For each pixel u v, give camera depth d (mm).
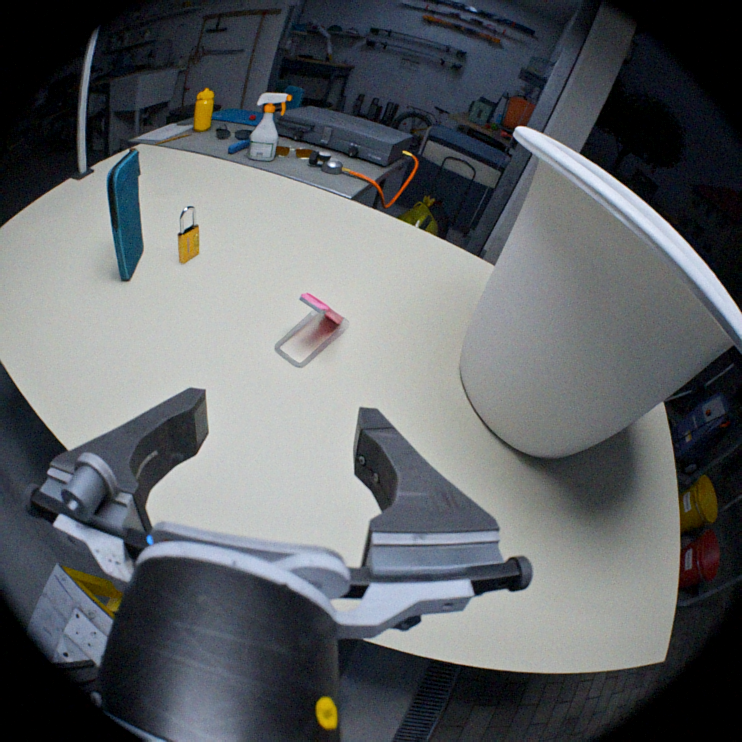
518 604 311
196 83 2054
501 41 2616
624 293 235
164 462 129
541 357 333
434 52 3038
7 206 1458
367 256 630
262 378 413
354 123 1097
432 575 89
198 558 59
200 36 1622
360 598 88
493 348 396
